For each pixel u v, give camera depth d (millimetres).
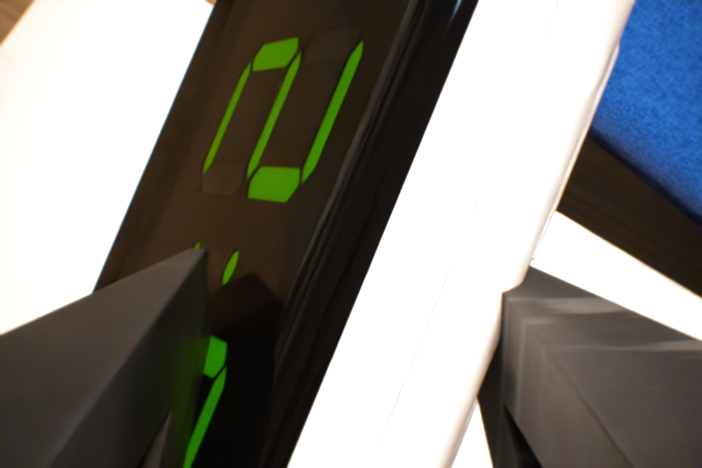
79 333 117
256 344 135
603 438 98
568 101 129
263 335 134
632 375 107
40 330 118
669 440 95
